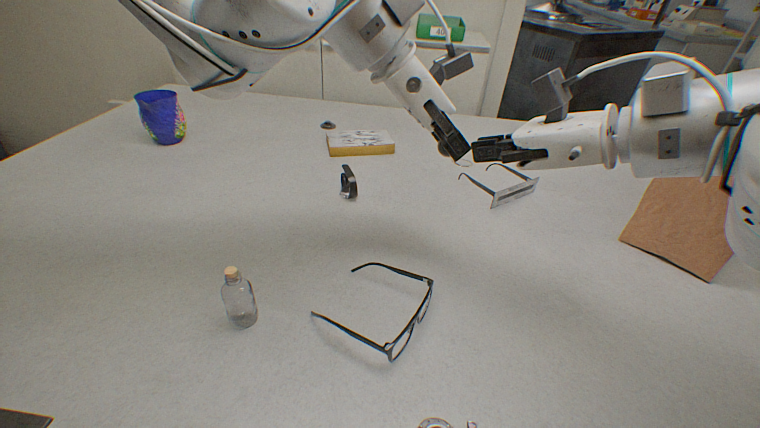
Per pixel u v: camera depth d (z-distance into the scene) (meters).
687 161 0.344
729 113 0.305
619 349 0.515
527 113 2.248
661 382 0.477
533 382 0.466
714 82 0.312
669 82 0.326
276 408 0.420
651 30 2.068
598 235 0.732
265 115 1.136
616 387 0.467
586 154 0.397
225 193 0.771
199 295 0.546
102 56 1.711
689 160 0.343
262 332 0.501
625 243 0.716
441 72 0.489
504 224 0.743
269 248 0.640
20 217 0.667
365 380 0.454
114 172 0.812
